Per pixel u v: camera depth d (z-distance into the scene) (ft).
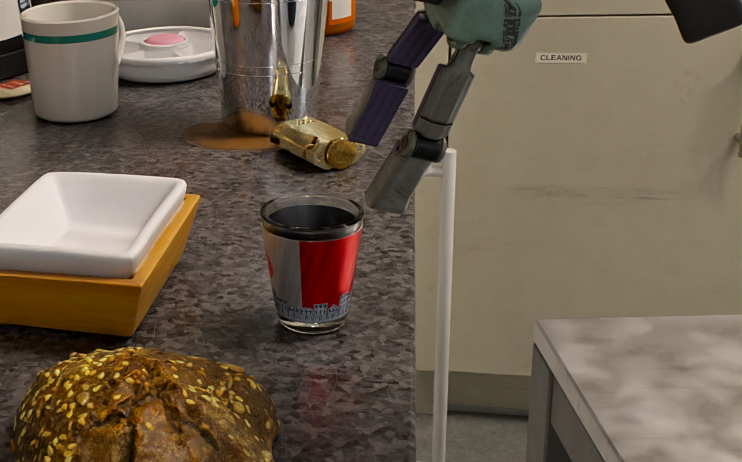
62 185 2.373
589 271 6.555
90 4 3.306
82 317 2.059
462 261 6.727
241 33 2.898
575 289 6.608
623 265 6.495
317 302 1.992
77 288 2.019
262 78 2.922
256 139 2.967
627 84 6.183
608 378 2.394
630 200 6.372
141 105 3.312
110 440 1.577
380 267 2.247
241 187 2.681
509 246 6.627
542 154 6.415
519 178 6.490
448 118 1.744
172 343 2.038
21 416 1.720
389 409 1.795
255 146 2.920
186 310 2.147
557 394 2.519
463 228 6.663
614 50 6.146
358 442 1.722
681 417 2.248
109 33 3.149
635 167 6.309
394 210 1.845
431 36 1.840
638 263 6.470
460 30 1.653
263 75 2.918
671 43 6.063
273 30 2.868
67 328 2.089
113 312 2.028
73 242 2.283
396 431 1.740
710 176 6.224
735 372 2.377
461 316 6.835
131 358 1.702
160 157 2.907
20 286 2.060
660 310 6.522
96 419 1.600
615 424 2.244
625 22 6.088
